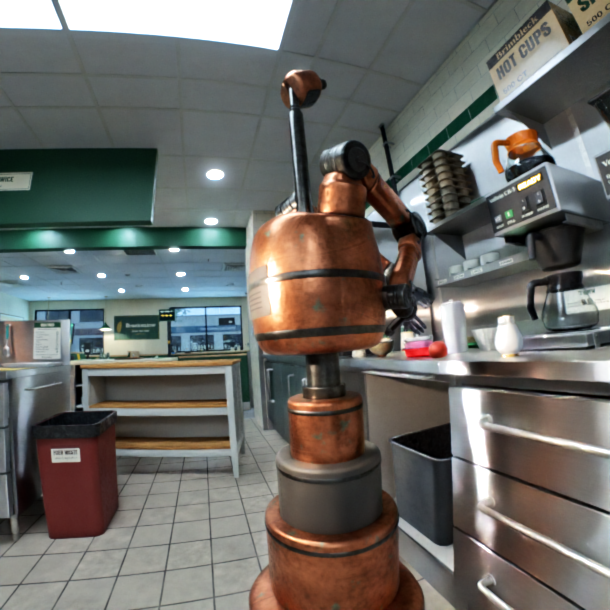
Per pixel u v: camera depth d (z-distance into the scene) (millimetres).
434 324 1996
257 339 853
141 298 9577
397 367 1076
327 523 687
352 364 1422
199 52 1587
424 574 969
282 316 755
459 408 807
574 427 497
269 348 811
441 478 975
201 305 10137
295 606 645
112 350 9137
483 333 1029
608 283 768
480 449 722
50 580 986
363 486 717
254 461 2493
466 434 774
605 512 430
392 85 1925
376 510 735
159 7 1275
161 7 1277
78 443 1370
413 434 1328
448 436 1375
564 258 758
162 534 1384
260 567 1140
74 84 1658
